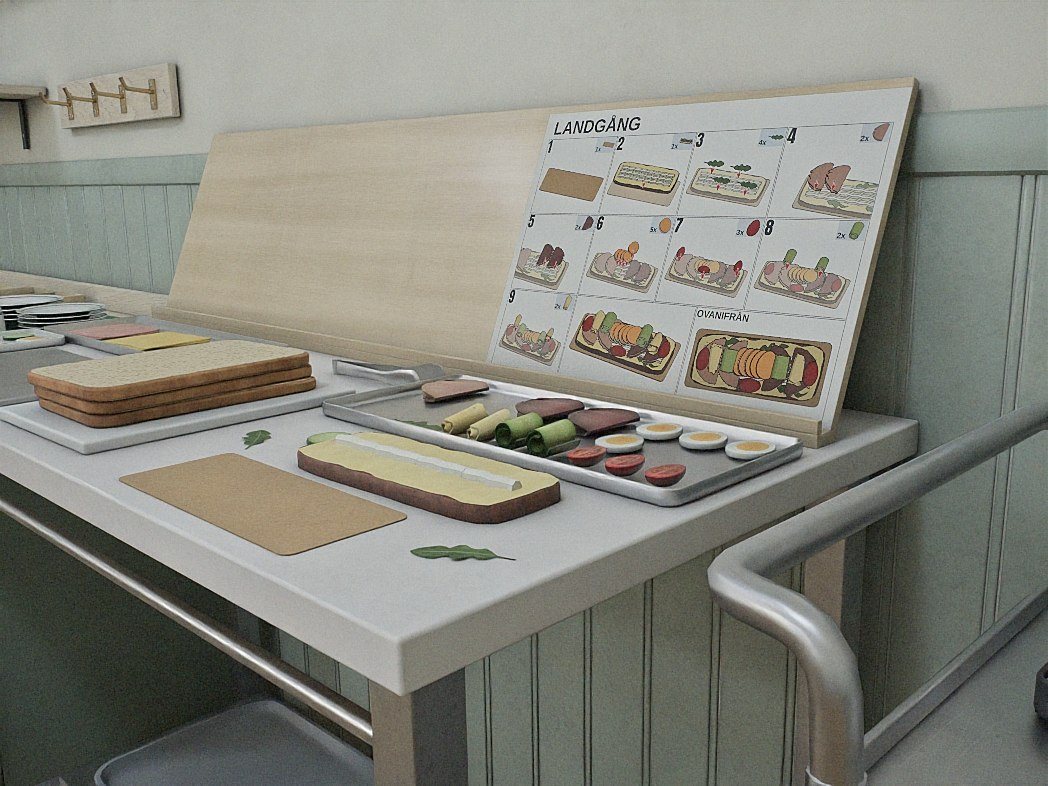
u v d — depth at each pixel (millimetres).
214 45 1650
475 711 1443
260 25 1545
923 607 929
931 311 878
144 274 1971
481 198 1177
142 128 1880
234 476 757
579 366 1018
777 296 882
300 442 857
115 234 2035
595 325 1016
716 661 1113
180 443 860
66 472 779
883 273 903
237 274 1516
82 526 1690
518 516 657
